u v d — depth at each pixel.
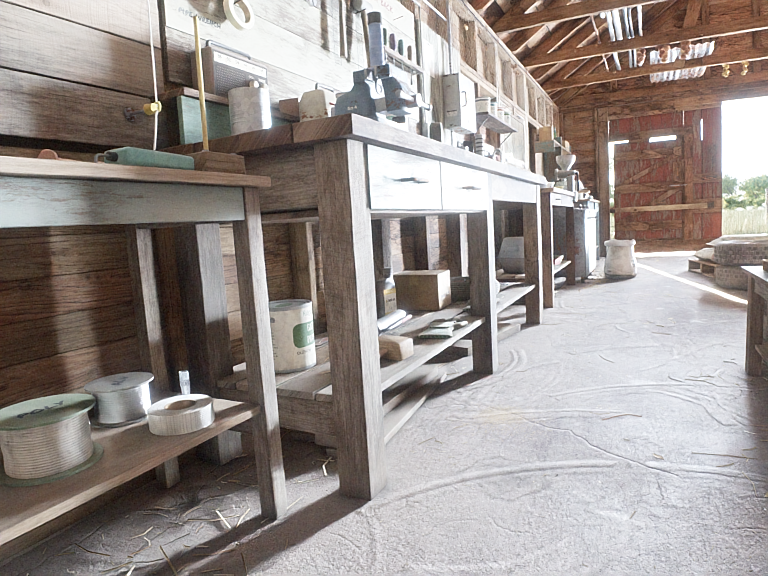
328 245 1.165
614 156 7.571
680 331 2.689
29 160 0.661
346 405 1.202
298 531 1.100
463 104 3.263
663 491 1.158
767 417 1.515
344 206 1.132
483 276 2.118
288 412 1.322
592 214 5.402
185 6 1.428
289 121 1.678
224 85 1.438
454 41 3.783
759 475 1.188
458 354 2.500
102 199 0.782
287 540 1.067
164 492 1.300
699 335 2.576
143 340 1.280
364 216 1.178
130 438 0.962
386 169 1.265
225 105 1.413
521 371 2.168
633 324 2.935
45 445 0.799
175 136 1.431
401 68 2.699
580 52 5.259
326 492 1.262
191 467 1.439
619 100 7.301
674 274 5.091
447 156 1.568
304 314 1.474
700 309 3.238
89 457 0.870
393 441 1.544
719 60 5.649
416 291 2.393
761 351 1.793
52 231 1.210
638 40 4.996
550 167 6.429
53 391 1.210
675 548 0.954
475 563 0.959
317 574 0.955
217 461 1.441
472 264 2.133
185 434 0.969
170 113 1.414
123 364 1.382
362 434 1.192
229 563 1.000
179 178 0.885
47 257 1.199
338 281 1.165
